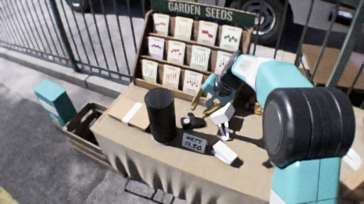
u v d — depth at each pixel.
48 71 2.426
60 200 1.445
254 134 0.900
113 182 1.563
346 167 0.770
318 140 0.234
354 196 0.648
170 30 1.037
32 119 1.993
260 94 0.371
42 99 1.583
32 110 2.080
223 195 0.797
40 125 1.939
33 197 1.443
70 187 1.522
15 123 1.956
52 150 1.746
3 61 2.812
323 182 0.245
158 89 0.804
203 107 1.009
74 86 2.320
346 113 0.235
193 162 0.819
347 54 1.034
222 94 0.702
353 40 0.972
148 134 0.910
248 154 0.836
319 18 2.251
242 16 0.895
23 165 1.631
